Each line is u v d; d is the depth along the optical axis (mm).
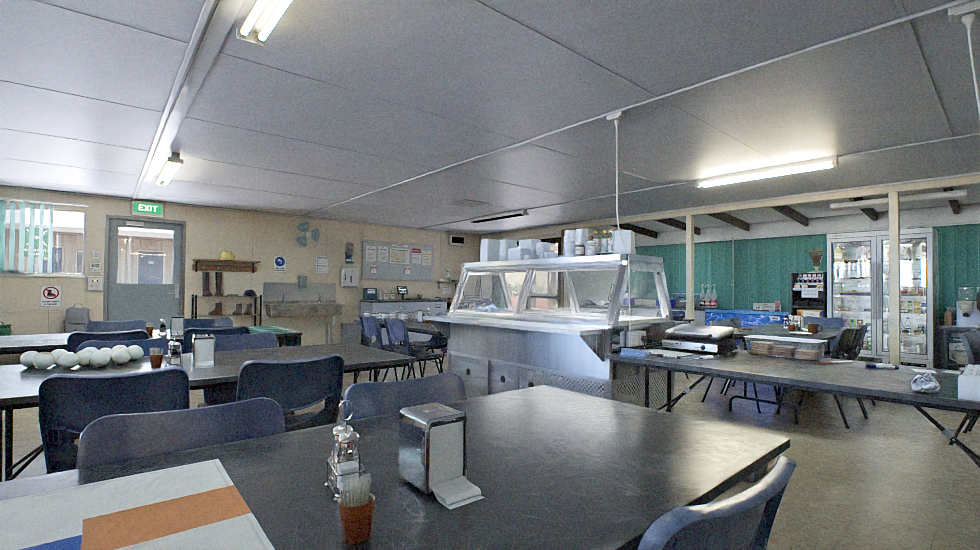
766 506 906
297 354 2672
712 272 8045
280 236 7565
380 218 8017
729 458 1072
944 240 5781
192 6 1941
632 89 2747
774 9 1928
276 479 932
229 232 7073
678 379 5849
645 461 1053
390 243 8867
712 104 2947
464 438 934
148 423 1109
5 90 2757
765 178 4866
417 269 9255
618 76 2575
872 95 2750
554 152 4049
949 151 3804
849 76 2514
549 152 4051
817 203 6169
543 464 1033
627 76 2580
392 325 4604
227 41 2228
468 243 10117
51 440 1566
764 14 1966
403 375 5703
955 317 5604
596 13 1988
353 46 2280
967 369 1743
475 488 876
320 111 3137
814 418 4060
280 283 7557
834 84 2618
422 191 5746
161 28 2107
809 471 2858
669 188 5421
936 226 5845
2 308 5430
